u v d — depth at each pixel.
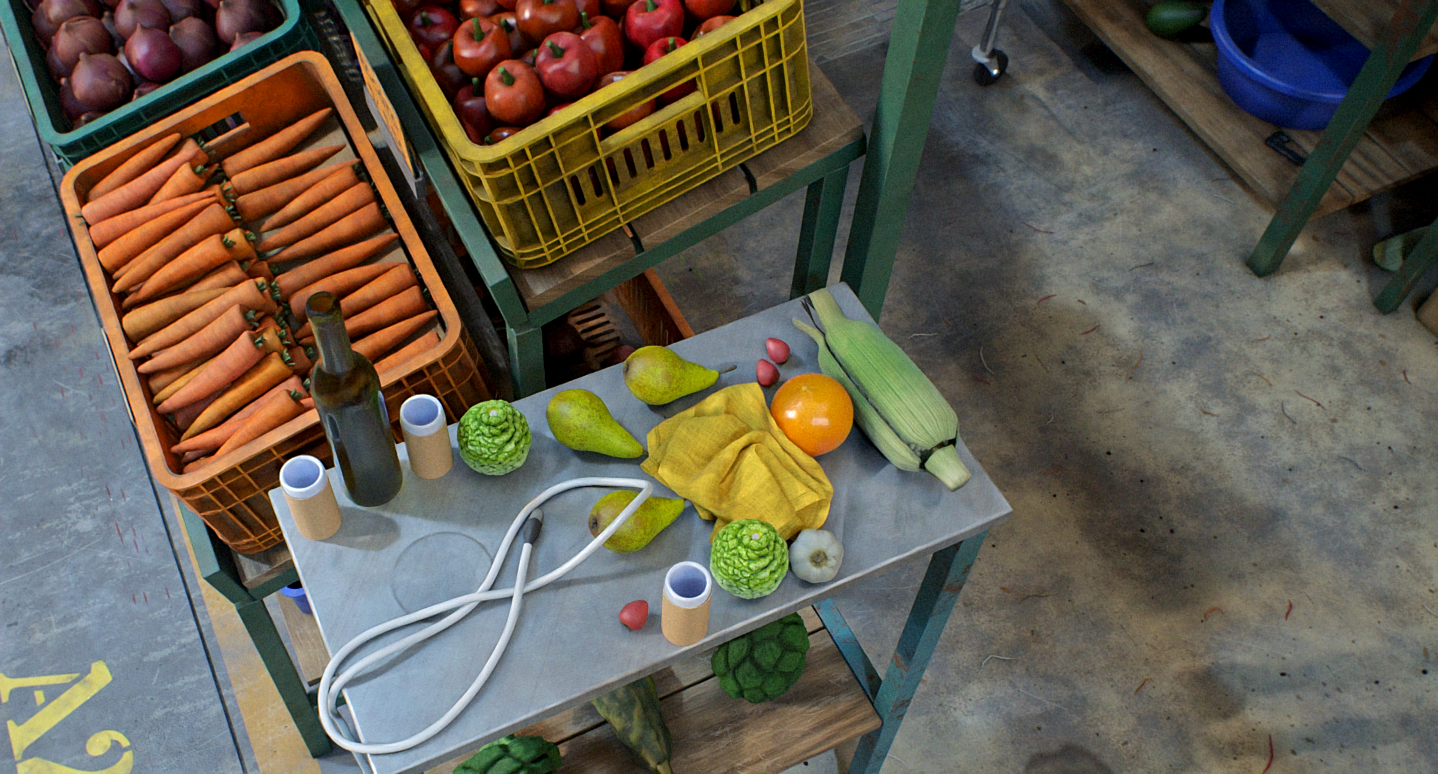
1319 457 2.195
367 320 1.477
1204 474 2.175
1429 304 2.323
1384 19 2.068
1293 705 1.951
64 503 2.129
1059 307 2.372
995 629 2.016
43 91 1.685
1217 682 1.970
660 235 1.323
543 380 1.426
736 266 2.422
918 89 1.229
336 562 1.192
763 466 1.211
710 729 1.624
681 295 2.383
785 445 1.218
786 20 1.206
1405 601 2.048
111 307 1.474
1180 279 2.409
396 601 1.171
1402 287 2.306
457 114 1.270
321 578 1.183
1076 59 2.740
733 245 2.451
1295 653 1.997
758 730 1.624
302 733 1.816
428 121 1.417
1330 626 2.023
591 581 1.183
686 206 1.324
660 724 1.567
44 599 2.033
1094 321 2.354
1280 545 2.101
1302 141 2.403
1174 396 2.263
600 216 1.292
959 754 1.904
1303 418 2.238
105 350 2.303
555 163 1.228
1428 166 2.367
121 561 2.071
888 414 1.206
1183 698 1.955
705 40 1.186
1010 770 1.892
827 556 1.163
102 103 1.659
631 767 1.596
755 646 1.563
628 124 1.239
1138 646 2.002
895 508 1.228
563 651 1.145
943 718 1.935
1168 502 2.144
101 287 1.491
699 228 1.344
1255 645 2.004
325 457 1.397
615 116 1.197
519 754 1.477
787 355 1.307
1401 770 1.898
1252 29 2.546
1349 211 2.503
